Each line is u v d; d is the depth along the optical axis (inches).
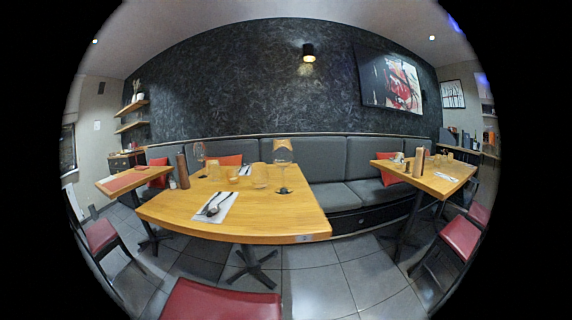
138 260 18.57
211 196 19.01
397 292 12.26
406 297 8.70
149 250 26.02
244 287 24.02
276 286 23.84
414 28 20.26
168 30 30.03
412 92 46.01
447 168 19.07
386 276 19.55
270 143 47.68
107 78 25.01
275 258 35.57
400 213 38.56
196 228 11.38
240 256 33.61
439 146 48.36
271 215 14.63
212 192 20.44
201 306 7.80
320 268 30.02
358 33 42.50
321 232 11.42
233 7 31.50
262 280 26.97
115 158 38.32
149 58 42.93
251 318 7.68
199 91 50.22
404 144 46.94
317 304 18.11
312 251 37.52
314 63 47.64
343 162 48.62
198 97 50.76
